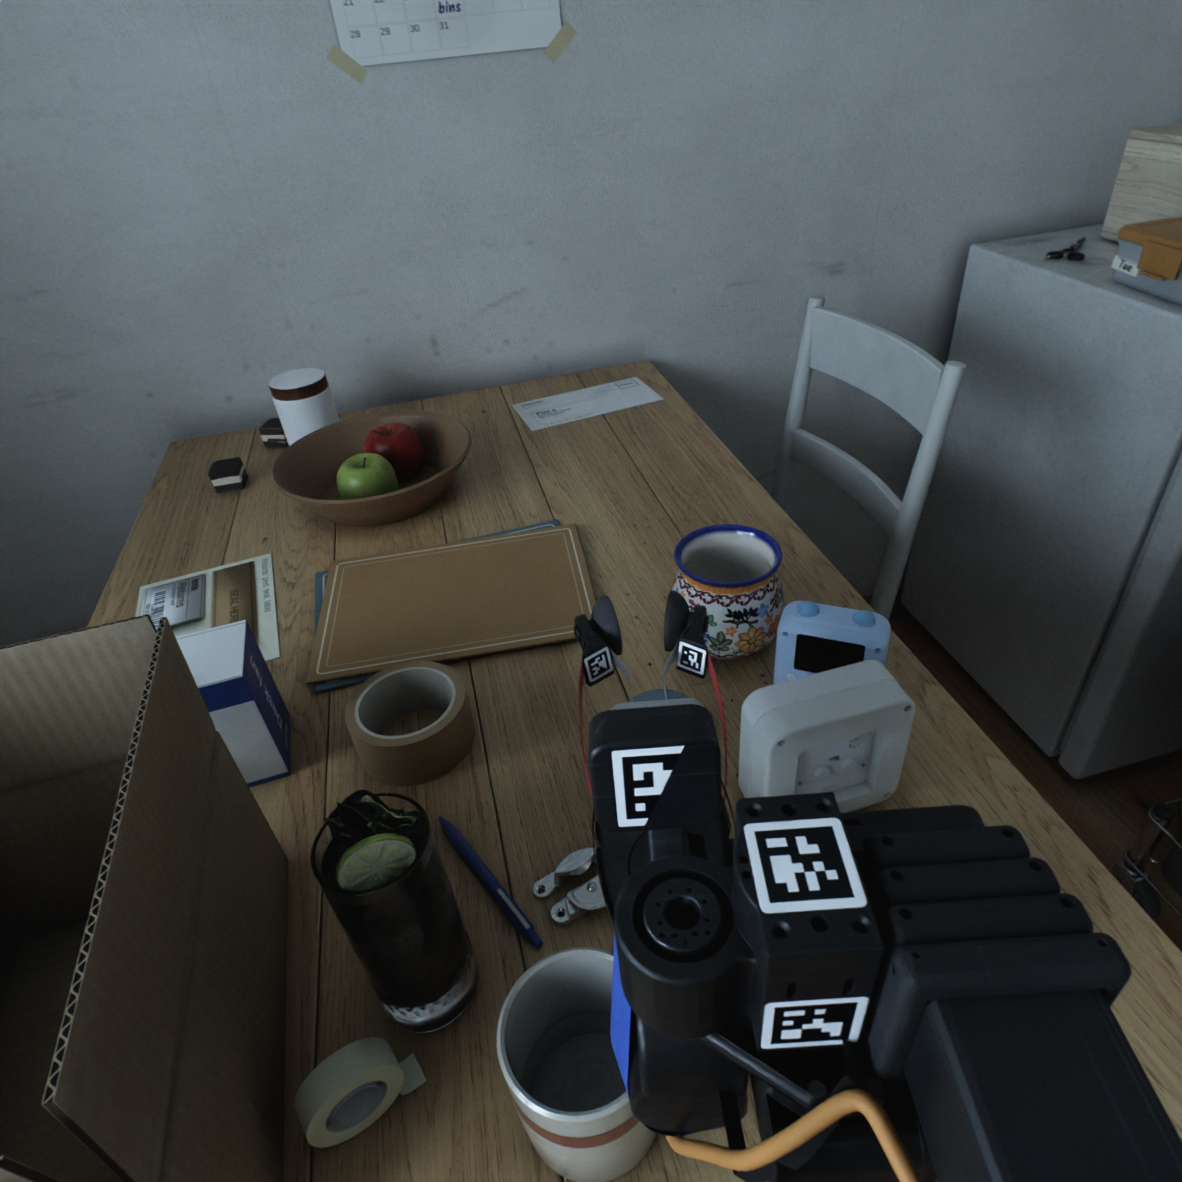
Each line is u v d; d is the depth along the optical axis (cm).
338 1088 40.5
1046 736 146.2
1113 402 116.1
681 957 23.5
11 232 104.6
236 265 113.5
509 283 124.5
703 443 108.4
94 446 122.8
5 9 92.3
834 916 21.4
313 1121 40.4
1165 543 112.5
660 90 114.4
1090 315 116.7
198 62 99.5
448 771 64.3
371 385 128.2
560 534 90.7
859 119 123.7
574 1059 45.3
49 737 46.7
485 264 122.0
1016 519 141.7
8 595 133.0
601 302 130.0
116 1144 27.2
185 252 110.9
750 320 138.5
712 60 113.8
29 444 120.2
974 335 142.2
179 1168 31.6
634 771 31.0
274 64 101.5
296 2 98.5
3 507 124.6
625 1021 29.0
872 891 23.4
